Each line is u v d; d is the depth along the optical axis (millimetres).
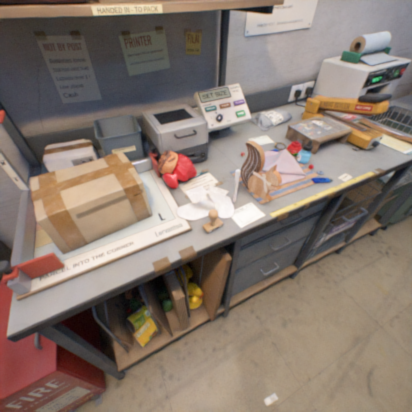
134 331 1078
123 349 1075
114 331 941
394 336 1238
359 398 1057
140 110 1048
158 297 1116
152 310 842
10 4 505
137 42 887
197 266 1135
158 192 795
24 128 895
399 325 1277
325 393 1068
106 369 936
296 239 1125
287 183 837
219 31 1001
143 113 900
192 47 987
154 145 897
